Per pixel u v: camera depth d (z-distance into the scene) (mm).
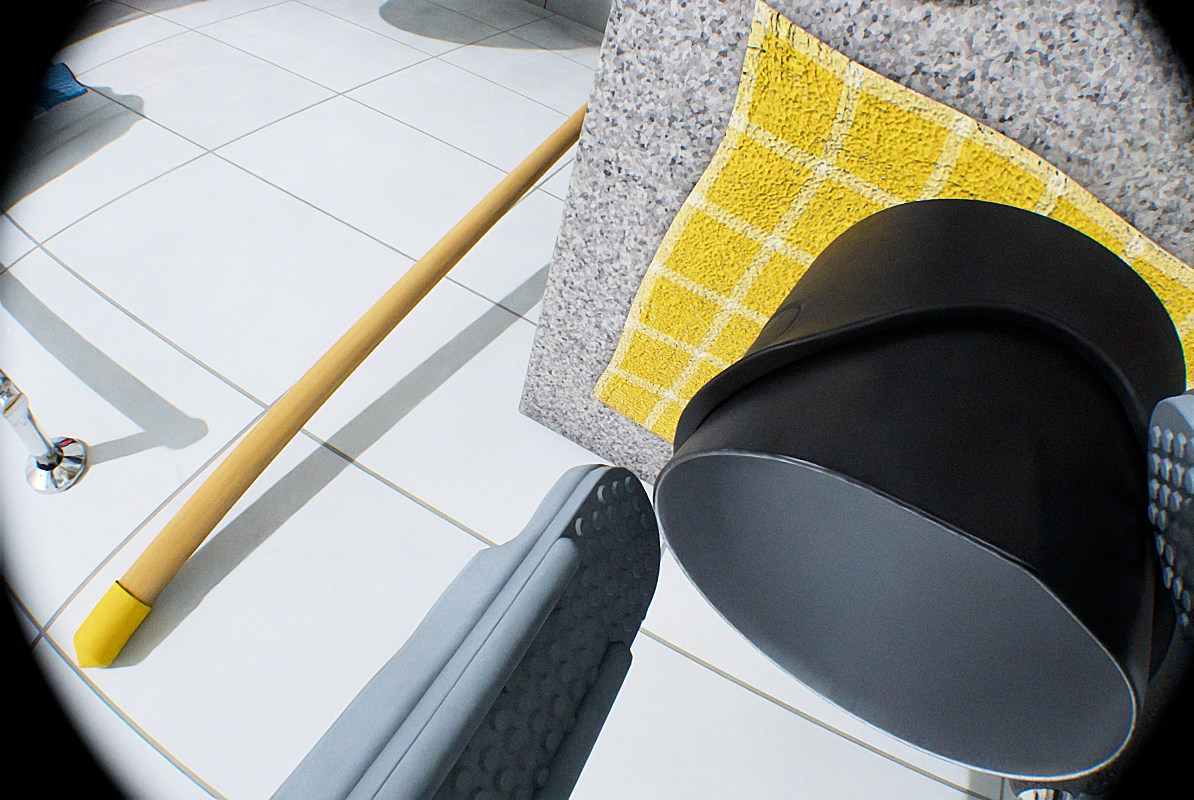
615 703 333
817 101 217
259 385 403
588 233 309
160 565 282
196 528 299
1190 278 193
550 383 405
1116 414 77
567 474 100
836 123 220
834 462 67
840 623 136
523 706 71
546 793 70
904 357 83
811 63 209
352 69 742
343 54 765
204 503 304
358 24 844
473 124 723
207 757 255
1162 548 64
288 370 418
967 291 88
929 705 113
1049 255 94
